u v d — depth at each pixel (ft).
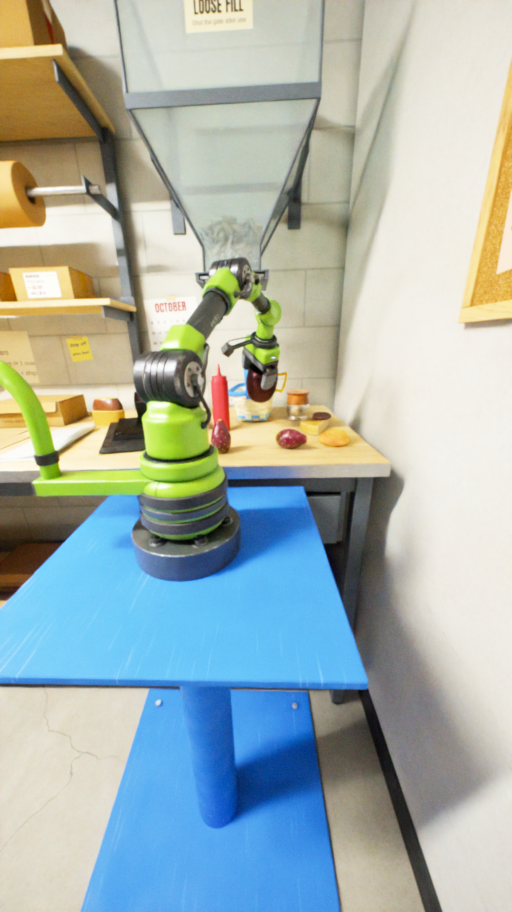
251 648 1.127
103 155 3.341
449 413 1.826
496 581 1.489
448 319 1.820
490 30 1.467
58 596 1.392
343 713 3.345
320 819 2.577
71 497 5.116
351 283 3.587
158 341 4.193
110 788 2.829
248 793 2.739
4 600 4.318
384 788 2.775
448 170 1.796
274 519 1.950
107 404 3.501
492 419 1.497
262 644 1.140
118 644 1.158
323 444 2.707
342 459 2.348
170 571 1.437
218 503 1.495
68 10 3.089
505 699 1.448
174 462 1.373
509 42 1.362
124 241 3.643
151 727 3.237
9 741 3.193
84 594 1.399
